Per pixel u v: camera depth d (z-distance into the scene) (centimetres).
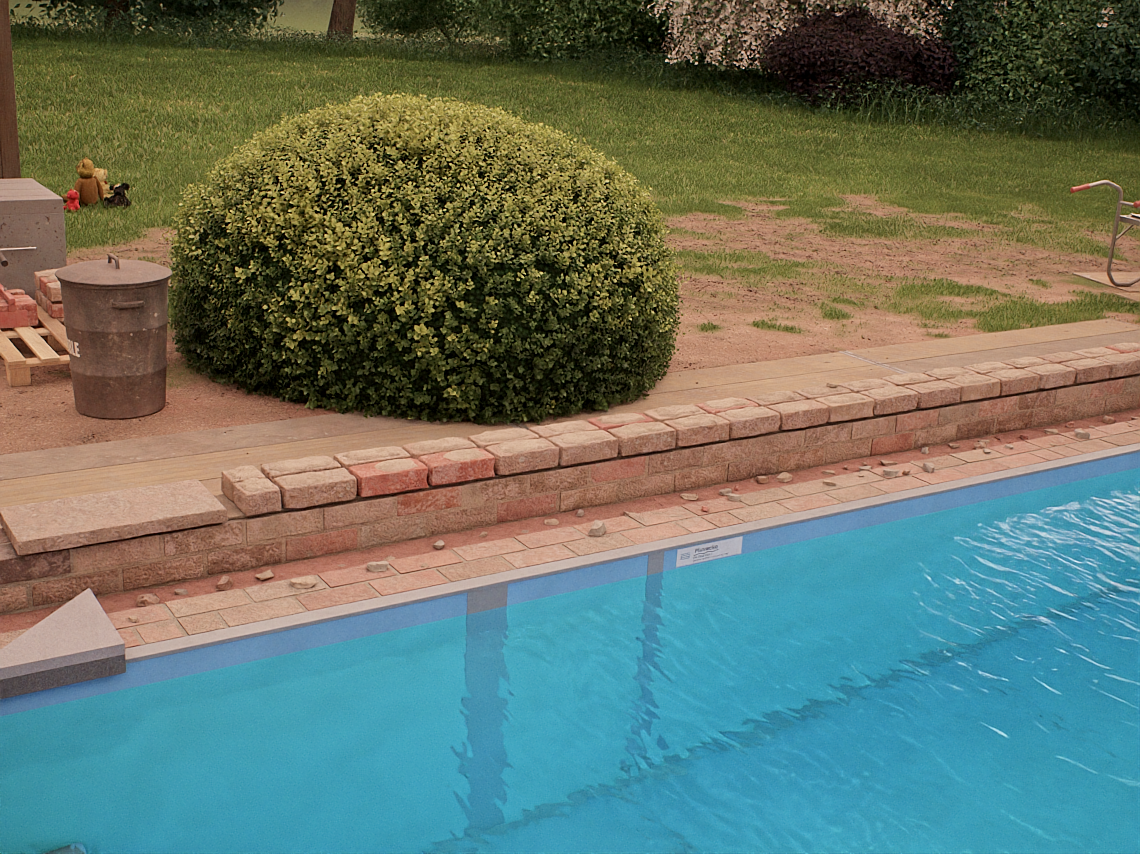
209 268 557.4
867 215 1152.7
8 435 491.7
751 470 479.6
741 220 1087.9
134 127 1432.4
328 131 578.9
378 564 381.6
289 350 539.5
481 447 429.6
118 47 2435.8
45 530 351.0
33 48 2276.3
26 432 495.9
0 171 787.2
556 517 435.4
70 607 336.5
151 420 517.3
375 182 544.6
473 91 2061.5
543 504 434.0
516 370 527.9
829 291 827.8
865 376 636.0
